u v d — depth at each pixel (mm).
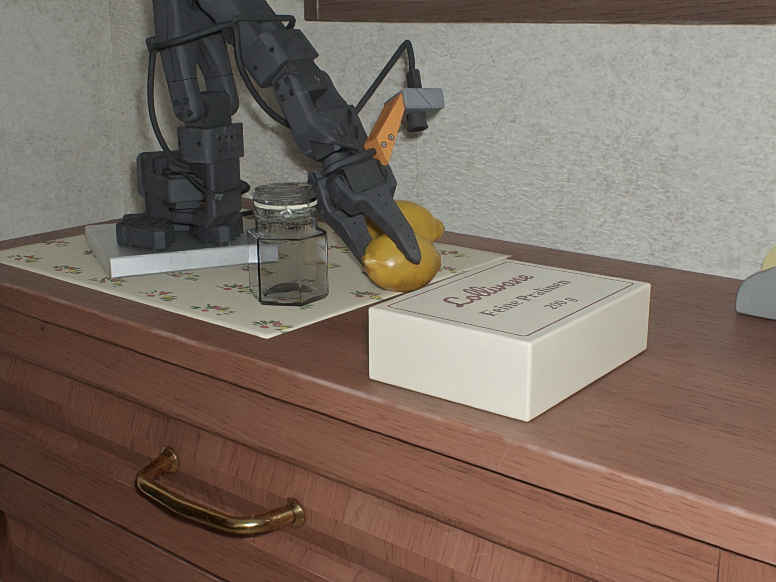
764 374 608
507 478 541
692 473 480
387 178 771
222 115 833
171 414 731
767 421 539
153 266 840
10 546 958
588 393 579
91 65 1301
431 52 993
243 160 1202
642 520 479
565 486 503
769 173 807
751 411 552
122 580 838
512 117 949
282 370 623
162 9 798
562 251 915
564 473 501
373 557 626
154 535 777
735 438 518
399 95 782
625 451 504
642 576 499
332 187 760
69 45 1272
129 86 1313
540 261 880
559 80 909
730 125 818
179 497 671
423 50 999
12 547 952
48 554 904
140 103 1306
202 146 813
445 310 583
